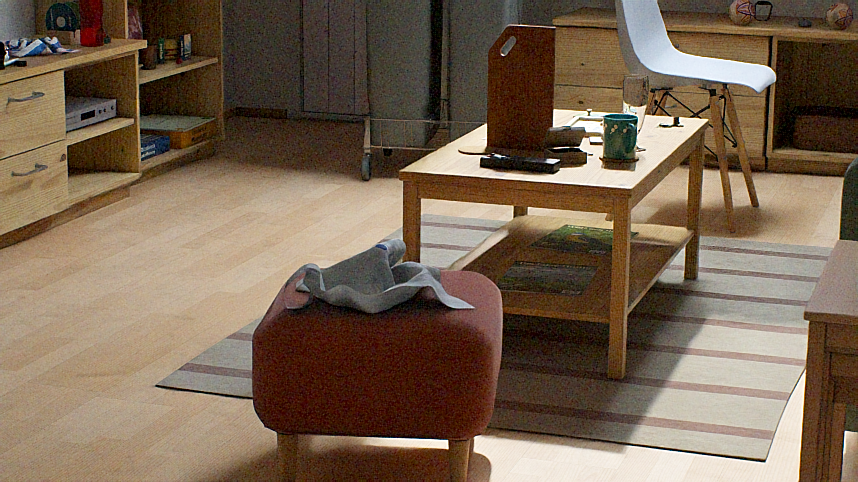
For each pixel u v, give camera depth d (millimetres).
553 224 4736
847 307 2636
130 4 6080
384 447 3449
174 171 6151
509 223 4742
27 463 3341
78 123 5406
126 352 4048
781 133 6429
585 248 4450
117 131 5666
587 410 3661
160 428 3543
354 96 7144
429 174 3892
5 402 3690
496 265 4288
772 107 6155
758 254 5009
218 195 5762
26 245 5059
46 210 5102
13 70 4883
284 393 3124
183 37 6240
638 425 3572
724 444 3464
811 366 2639
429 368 3091
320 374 3109
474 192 3882
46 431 3518
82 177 5596
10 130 4879
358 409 3121
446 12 6918
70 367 3933
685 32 6177
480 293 3312
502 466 3352
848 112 6380
